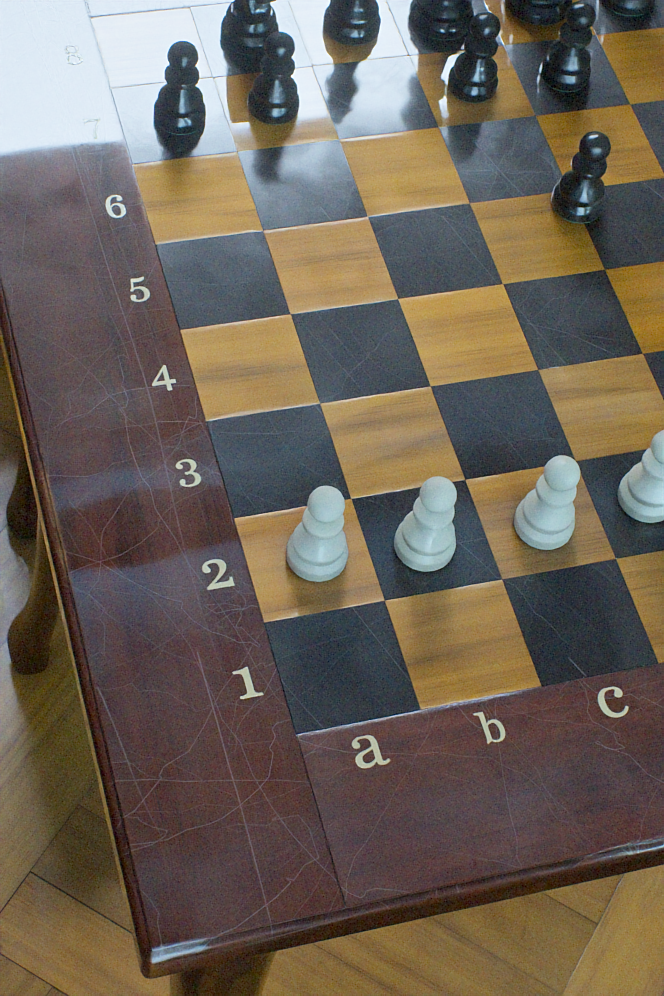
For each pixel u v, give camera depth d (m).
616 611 0.755
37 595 1.383
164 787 0.691
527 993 1.392
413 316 0.831
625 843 0.698
